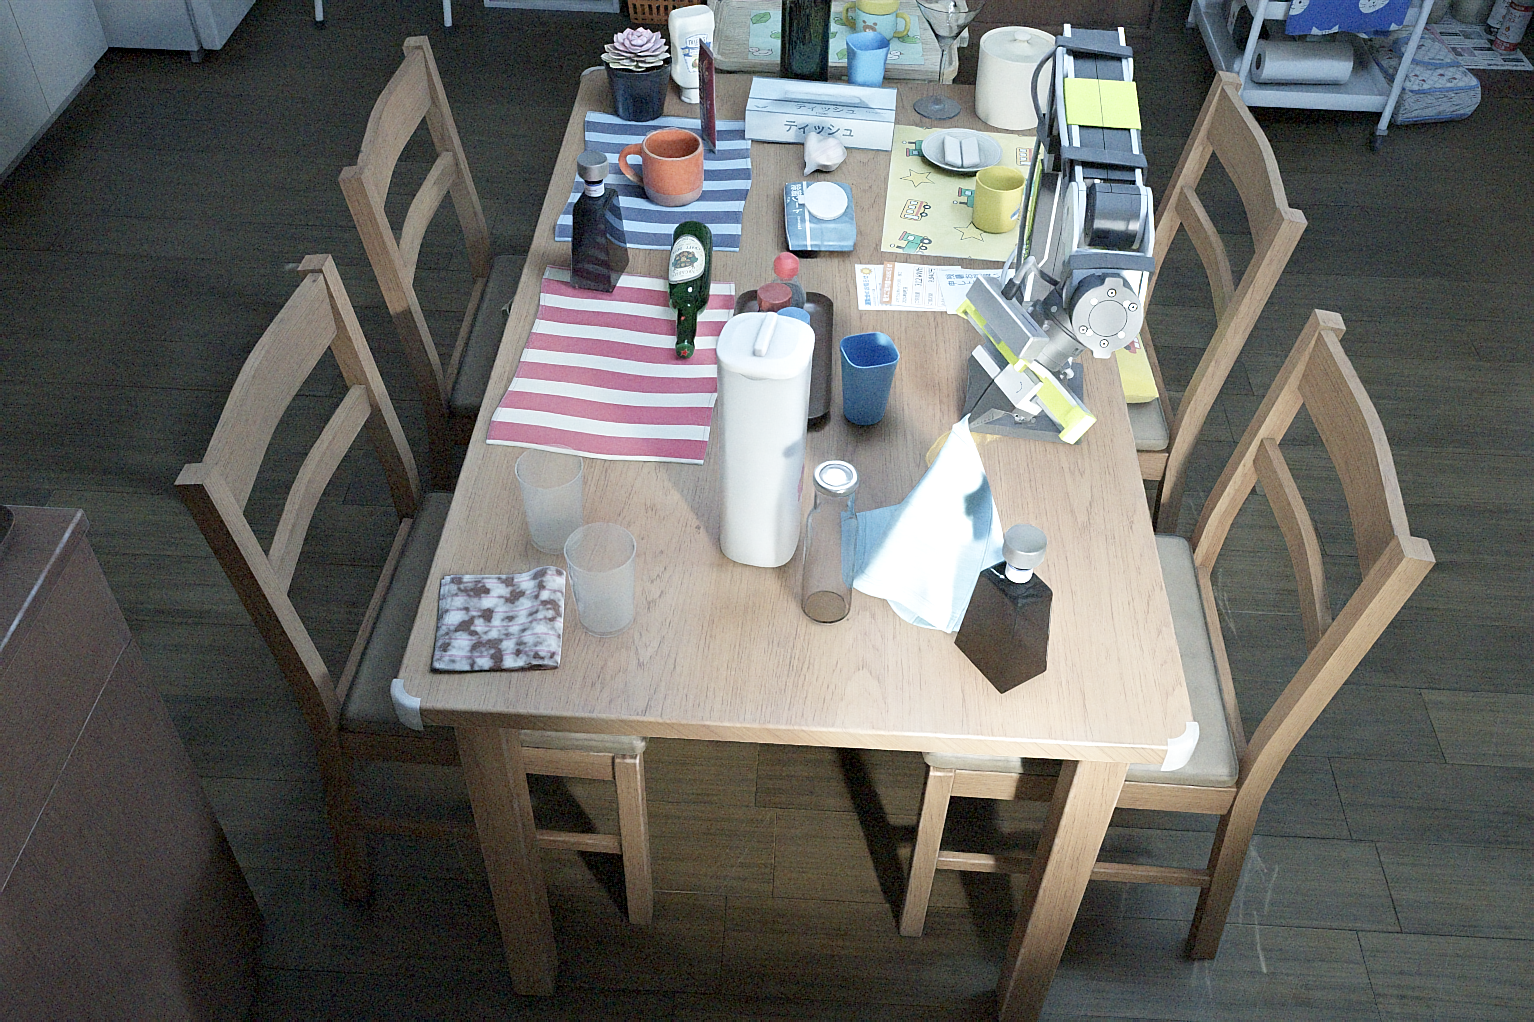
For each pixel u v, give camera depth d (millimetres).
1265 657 2335
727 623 1436
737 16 2446
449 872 2005
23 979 1269
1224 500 1839
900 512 1409
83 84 3639
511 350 1755
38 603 1253
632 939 1937
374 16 3980
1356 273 3164
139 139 3457
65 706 1318
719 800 2105
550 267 1882
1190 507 2593
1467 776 2170
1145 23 3891
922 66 2327
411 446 2662
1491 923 1987
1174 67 3875
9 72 3201
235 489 1477
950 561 1399
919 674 1394
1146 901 1999
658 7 4068
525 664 1379
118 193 3277
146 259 3087
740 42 2374
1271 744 1584
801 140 2133
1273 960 1938
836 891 1998
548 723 1357
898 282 1879
